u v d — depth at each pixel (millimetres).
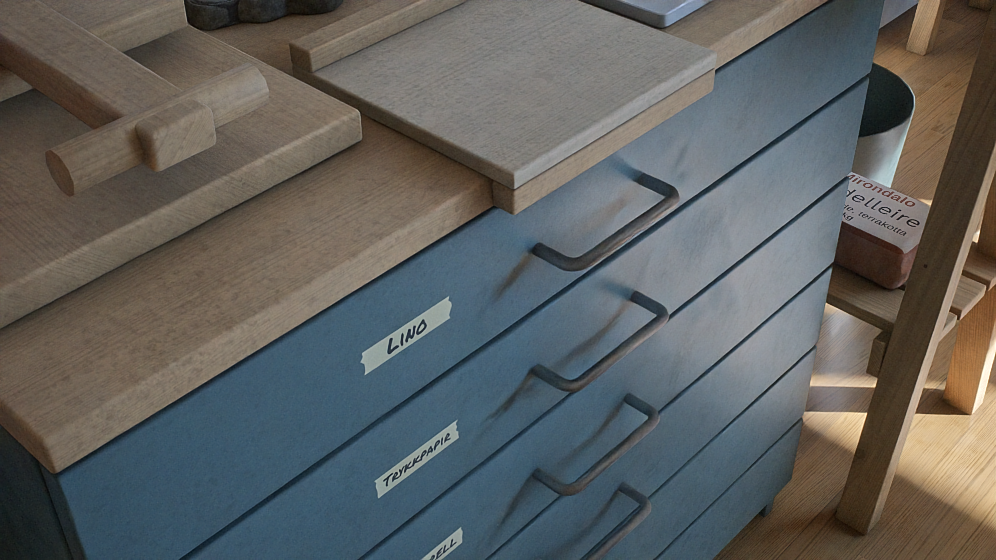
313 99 720
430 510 808
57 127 699
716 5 871
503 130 713
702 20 852
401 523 787
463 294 730
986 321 1434
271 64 810
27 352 579
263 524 678
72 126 700
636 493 1013
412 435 753
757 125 930
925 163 2022
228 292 613
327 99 720
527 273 774
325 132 695
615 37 807
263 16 856
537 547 954
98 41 662
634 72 767
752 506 1308
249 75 639
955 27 2422
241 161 666
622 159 802
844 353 1645
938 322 1239
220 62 760
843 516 1406
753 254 1029
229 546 664
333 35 781
